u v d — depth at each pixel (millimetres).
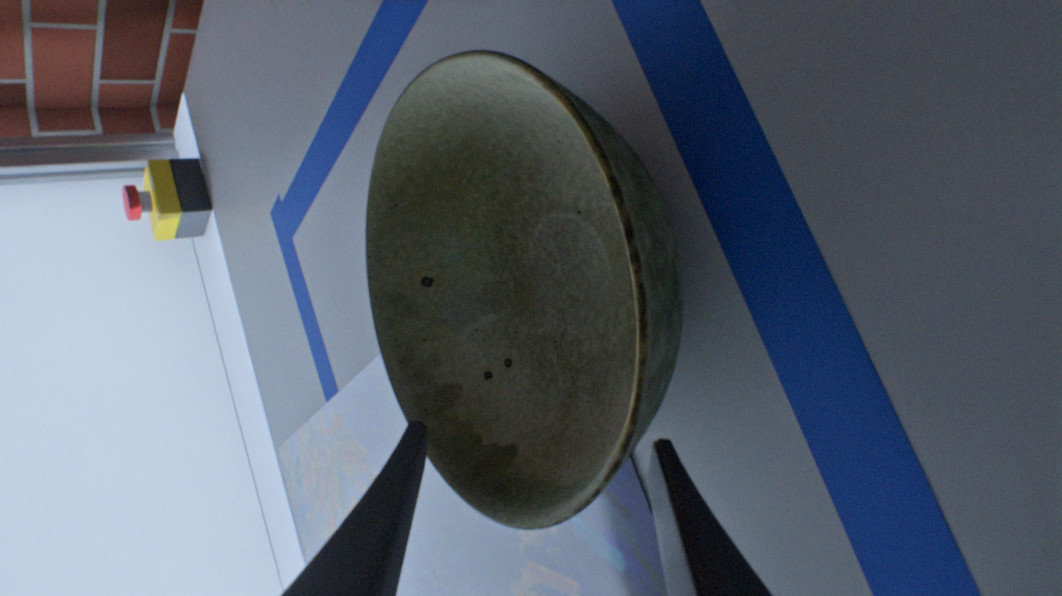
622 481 317
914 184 201
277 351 693
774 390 248
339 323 556
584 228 291
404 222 337
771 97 233
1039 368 183
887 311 212
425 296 346
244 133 677
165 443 807
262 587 800
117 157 860
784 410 246
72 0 819
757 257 246
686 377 280
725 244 256
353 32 464
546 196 306
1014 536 193
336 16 481
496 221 333
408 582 521
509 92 274
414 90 286
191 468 810
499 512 280
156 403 817
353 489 581
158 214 785
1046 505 186
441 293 347
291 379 671
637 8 272
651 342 211
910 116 199
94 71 941
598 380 295
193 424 829
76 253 834
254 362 763
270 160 629
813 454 239
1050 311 179
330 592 127
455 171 326
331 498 627
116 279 846
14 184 826
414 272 344
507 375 334
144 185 827
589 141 212
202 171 820
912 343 208
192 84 803
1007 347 188
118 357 815
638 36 273
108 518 752
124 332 829
